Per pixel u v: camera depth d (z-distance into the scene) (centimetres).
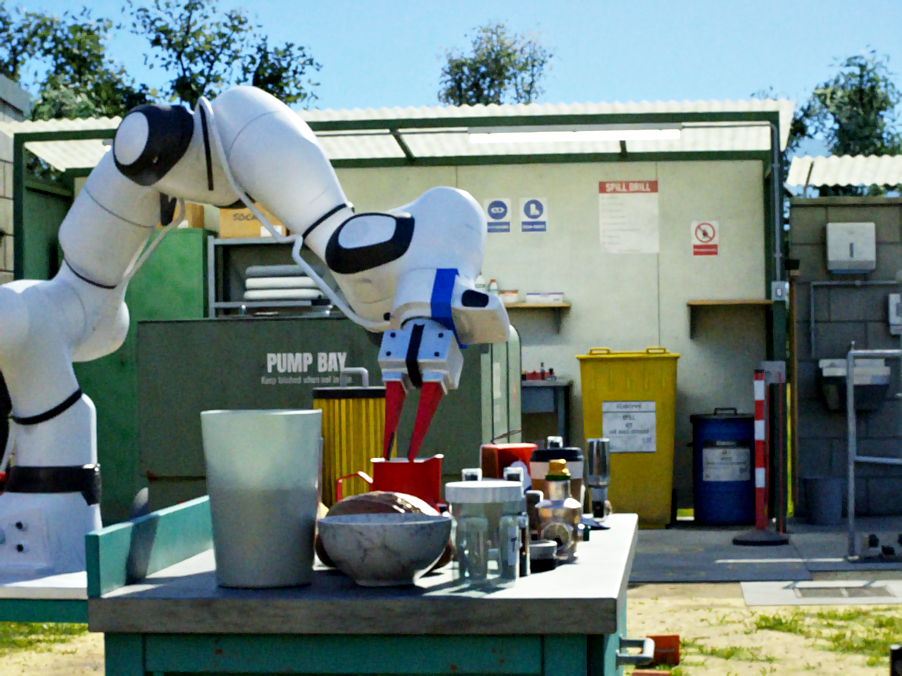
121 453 1326.7
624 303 1331.8
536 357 1339.4
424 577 221.2
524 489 291.7
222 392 603.9
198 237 1316.7
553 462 235.6
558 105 1207.3
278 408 602.1
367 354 598.7
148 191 282.2
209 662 207.9
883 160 1250.5
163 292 1320.4
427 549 210.2
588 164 1331.8
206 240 1328.9
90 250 285.2
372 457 287.7
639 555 1099.9
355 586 213.7
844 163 1260.6
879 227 1313.1
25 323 283.0
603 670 208.1
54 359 287.4
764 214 1318.5
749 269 1321.8
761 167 1318.9
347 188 1350.5
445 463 597.0
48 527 288.3
